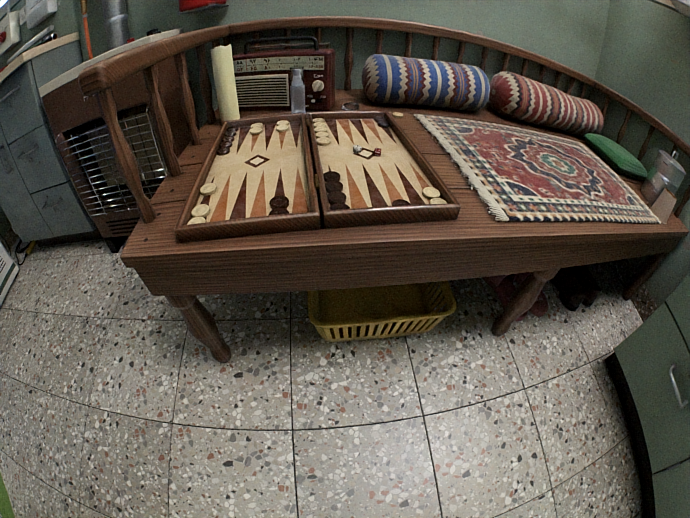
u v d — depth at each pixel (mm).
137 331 698
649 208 522
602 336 696
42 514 207
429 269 446
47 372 537
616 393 547
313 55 602
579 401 560
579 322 743
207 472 469
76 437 436
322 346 713
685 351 291
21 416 396
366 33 764
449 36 729
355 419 585
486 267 461
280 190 437
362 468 505
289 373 659
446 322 765
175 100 644
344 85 869
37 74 398
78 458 397
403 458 519
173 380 614
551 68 778
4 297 664
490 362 675
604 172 616
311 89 670
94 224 846
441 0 671
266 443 535
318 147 542
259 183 451
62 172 642
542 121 775
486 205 441
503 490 437
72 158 612
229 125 617
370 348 712
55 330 645
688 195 449
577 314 765
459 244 392
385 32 763
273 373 656
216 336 581
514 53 753
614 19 529
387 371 668
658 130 528
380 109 741
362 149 540
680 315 326
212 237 364
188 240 360
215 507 414
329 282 444
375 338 725
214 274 406
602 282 862
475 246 398
